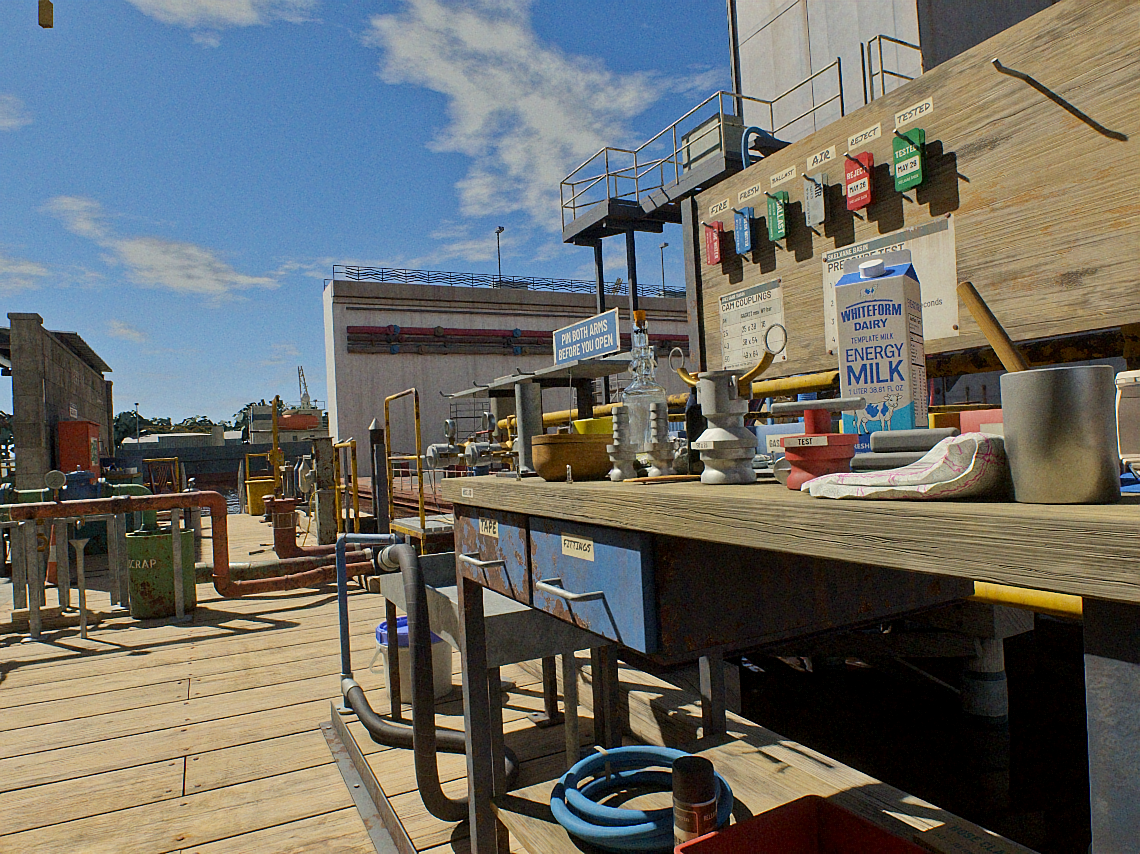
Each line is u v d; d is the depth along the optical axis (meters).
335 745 2.316
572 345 2.272
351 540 2.618
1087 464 0.441
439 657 2.739
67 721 2.656
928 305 1.158
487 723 1.416
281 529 5.367
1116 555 0.375
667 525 0.744
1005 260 1.044
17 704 2.868
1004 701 5.069
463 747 2.221
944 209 1.126
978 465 0.485
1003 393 0.482
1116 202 0.911
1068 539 0.396
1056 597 1.169
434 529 5.124
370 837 1.747
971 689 5.131
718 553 0.853
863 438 0.868
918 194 1.166
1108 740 0.398
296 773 2.132
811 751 1.767
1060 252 0.975
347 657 2.649
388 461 5.893
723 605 0.853
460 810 1.771
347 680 2.611
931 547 0.473
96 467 7.559
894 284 0.842
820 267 1.358
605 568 0.892
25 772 2.211
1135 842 0.386
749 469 0.820
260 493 12.387
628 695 2.286
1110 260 0.920
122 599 4.763
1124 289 0.907
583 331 2.204
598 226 14.792
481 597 1.420
